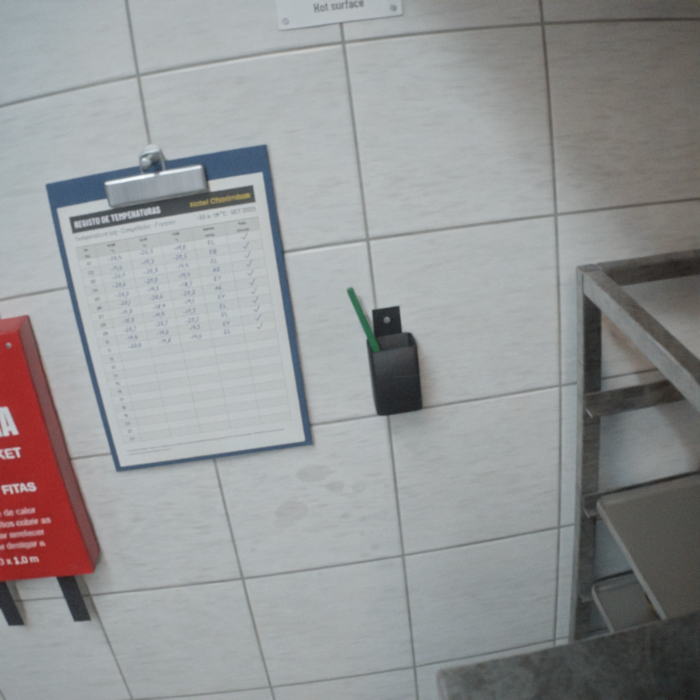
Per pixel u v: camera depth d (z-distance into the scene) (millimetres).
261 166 807
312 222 840
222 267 842
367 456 954
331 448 946
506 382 931
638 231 870
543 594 1064
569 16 772
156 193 798
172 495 956
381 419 937
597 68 795
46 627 1027
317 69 779
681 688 428
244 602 1028
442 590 1045
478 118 810
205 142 799
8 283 838
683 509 878
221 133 797
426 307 887
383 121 804
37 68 752
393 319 887
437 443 955
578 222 861
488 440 959
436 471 970
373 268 865
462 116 808
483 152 824
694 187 854
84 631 1033
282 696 1104
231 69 772
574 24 776
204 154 798
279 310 865
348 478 964
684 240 878
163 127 789
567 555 1040
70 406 901
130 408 895
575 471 988
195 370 884
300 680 1093
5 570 928
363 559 1014
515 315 899
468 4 762
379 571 1023
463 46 779
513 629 1086
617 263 820
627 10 772
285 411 910
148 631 1039
